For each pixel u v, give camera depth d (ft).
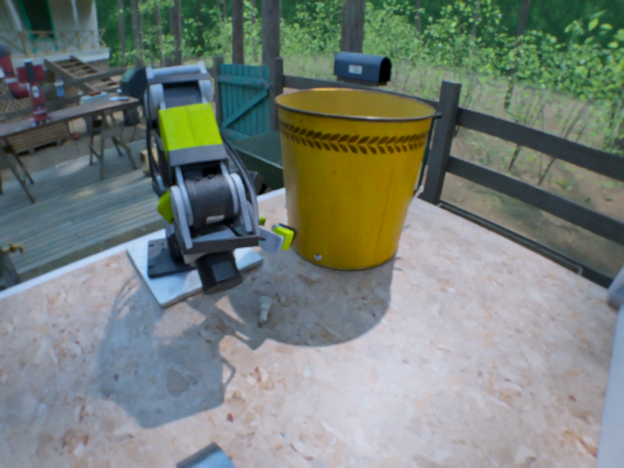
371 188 1.838
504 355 1.546
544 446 1.092
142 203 9.372
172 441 1.170
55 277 2.006
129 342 1.607
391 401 1.371
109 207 9.150
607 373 1.364
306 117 1.712
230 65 11.161
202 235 1.398
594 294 1.902
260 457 1.146
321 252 2.156
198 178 1.215
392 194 1.907
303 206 2.053
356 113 2.497
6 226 8.114
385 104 2.376
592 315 1.731
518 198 5.785
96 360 1.478
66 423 1.152
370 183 1.819
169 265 2.076
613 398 1.180
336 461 1.136
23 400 1.208
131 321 1.737
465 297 1.954
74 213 8.833
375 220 1.976
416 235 2.571
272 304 1.910
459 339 1.668
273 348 1.637
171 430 1.214
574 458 1.044
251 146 8.697
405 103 2.252
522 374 1.427
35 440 1.068
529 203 5.634
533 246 5.028
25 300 1.780
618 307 1.759
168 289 1.924
